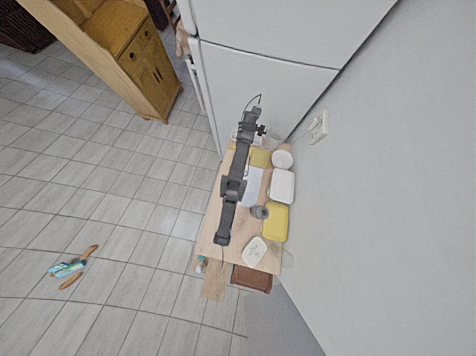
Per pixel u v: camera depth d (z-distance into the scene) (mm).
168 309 1137
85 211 1360
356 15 335
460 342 172
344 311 283
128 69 1177
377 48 371
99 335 1081
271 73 478
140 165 1568
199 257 904
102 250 1254
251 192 671
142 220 1357
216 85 576
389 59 328
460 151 194
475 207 175
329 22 348
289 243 548
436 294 186
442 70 237
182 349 1071
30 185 1422
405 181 231
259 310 1014
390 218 238
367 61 389
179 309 1140
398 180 240
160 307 1139
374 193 270
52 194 1402
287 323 880
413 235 210
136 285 1179
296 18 351
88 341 1072
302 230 477
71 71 1990
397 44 323
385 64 333
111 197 1420
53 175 1468
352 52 390
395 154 254
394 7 369
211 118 805
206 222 605
